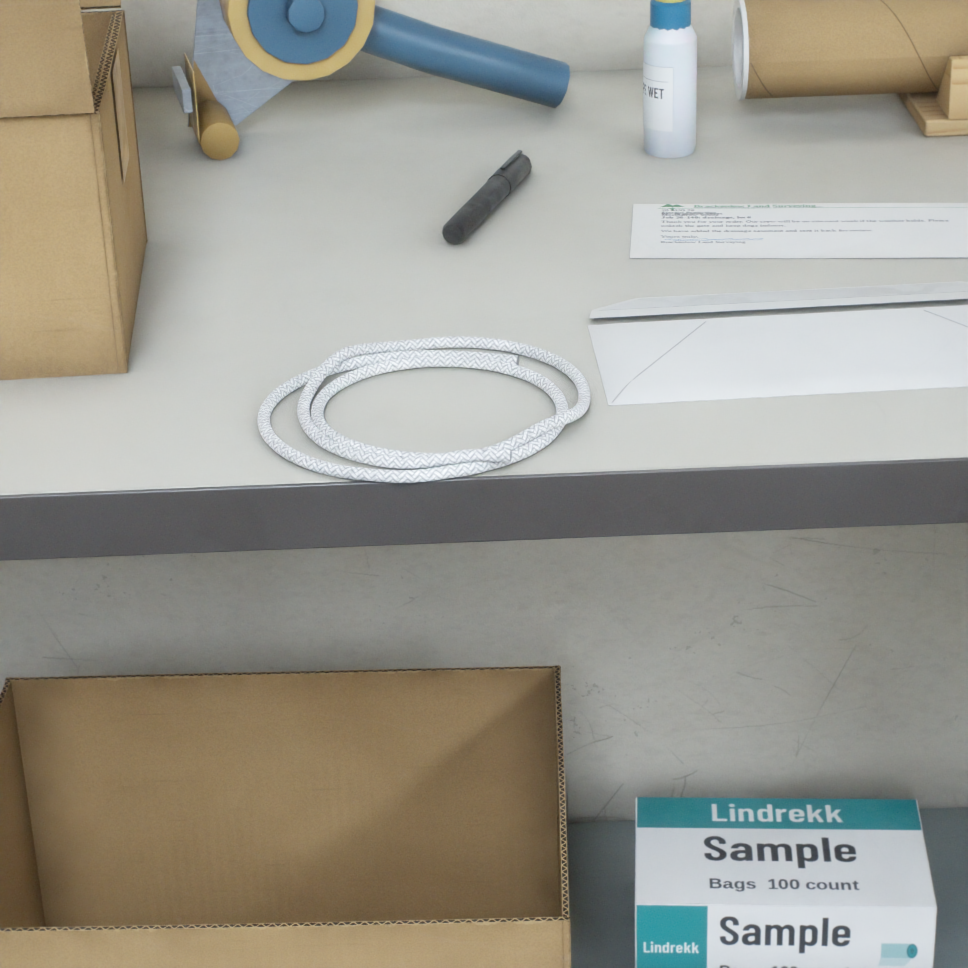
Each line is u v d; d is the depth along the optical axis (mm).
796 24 1512
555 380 1185
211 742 1695
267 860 1741
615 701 1919
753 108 1586
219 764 1703
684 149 1496
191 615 1873
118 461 1115
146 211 1436
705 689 1916
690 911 1709
